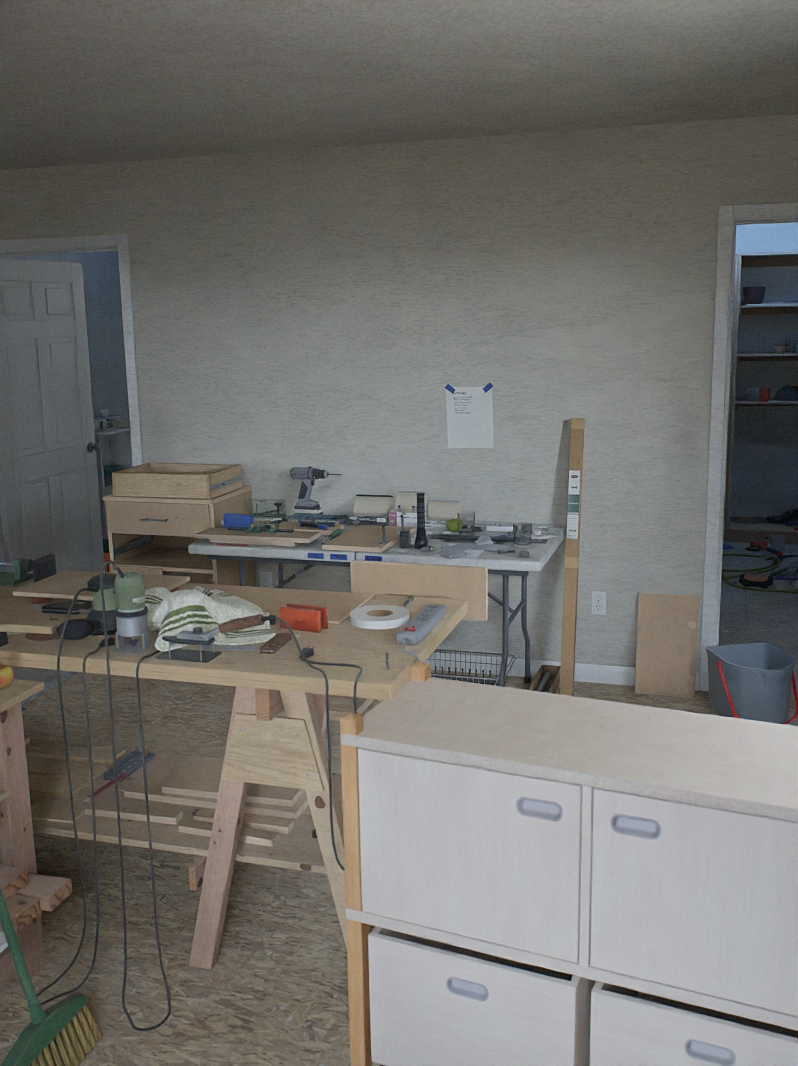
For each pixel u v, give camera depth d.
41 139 4.474
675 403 4.586
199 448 5.308
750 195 4.338
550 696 2.425
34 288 6.035
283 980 2.746
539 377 4.737
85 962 2.840
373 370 4.960
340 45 3.035
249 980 2.749
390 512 4.842
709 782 1.966
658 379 4.587
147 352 5.289
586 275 4.591
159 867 3.328
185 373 5.250
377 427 5.009
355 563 3.218
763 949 1.930
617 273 4.552
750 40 3.068
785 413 7.980
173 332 5.226
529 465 4.828
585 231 4.557
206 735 4.384
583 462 4.753
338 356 4.997
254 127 4.293
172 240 5.132
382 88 3.612
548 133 4.524
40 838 3.531
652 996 2.465
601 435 4.706
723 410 4.520
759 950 1.933
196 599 2.761
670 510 4.681
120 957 2.859
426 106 3.934
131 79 3.407
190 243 5.107
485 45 3.066
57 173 5.244
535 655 4.997
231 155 4.960
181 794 3.061
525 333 4.718
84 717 4.611
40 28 2.801
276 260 4.995
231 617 2.853
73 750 3.411
